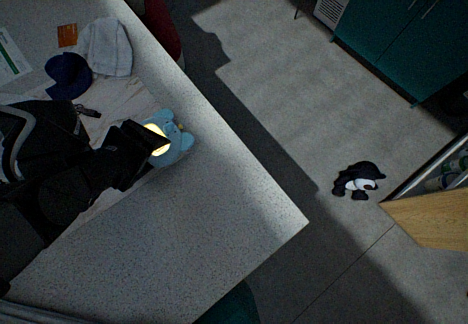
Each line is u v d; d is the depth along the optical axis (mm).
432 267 1225
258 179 459
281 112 1570
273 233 422
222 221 431
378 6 1351
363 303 1168
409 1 1220
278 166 1431
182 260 407
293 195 1366
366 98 1604
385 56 1485
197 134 496
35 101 213
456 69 1228
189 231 425
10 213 153
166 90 538
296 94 1621
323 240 1275
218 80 1671
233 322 432
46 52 581
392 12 1311
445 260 1237
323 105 1587
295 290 1189
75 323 360
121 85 542
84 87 538
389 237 1278
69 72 525
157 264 405
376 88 1633
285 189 1379
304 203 1348
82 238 422
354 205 1342
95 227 429
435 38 1222
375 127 1522
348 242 1270
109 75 551
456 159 1205
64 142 236
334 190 1317
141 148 331
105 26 559
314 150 1468
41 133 219
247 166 469
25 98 527
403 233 1285
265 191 450
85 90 535
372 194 1364
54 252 414
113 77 549
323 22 1835
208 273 399
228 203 442
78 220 432
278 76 1679
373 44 1502
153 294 389
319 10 1799
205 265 404
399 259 1238
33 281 398
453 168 1194
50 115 227
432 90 1380
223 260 407
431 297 1177
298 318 1146
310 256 1246
